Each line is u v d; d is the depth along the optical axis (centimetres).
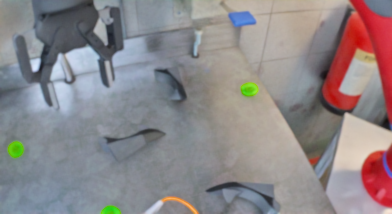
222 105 78.1
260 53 102.2
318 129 156.4
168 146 69.5
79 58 80.5
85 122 73.3
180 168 65.8
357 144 89.2
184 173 65.0
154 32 84.1
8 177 61.5
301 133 153.5
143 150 68.5
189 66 87.7
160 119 74.6
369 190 77.1
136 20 79.4
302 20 96.0
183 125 73.6
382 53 34.7
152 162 66.5
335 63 104.2
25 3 64.5
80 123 73.0
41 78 32.4
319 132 159.4
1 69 73.6
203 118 75.1
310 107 137.3
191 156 67.9
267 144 70.4
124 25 77.8
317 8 93.6
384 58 34.9
